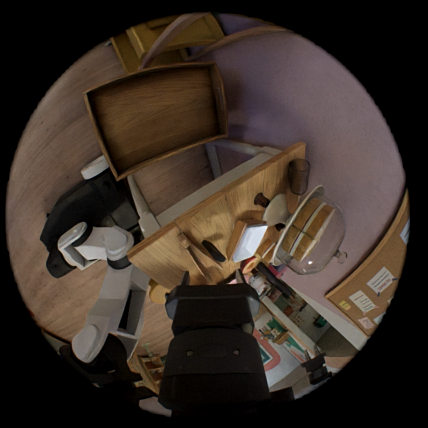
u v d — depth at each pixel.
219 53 0.408
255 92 0.452
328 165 0.395
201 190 0.429
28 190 0.452
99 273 1.031
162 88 0.349
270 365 2.965
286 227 0.317
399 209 0.173
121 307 0.313
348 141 0.282
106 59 0.376
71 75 0.299
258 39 0.246
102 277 1.065
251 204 0.390
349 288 0.496
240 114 0.597
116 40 0.268
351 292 0.486
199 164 1.083
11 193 0.328
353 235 0.413
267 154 0.485
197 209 0.309
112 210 0.707
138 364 1.632
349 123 0.244
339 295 0.582
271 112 0.463
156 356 3.093
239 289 0.170
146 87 0.324
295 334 1.722
